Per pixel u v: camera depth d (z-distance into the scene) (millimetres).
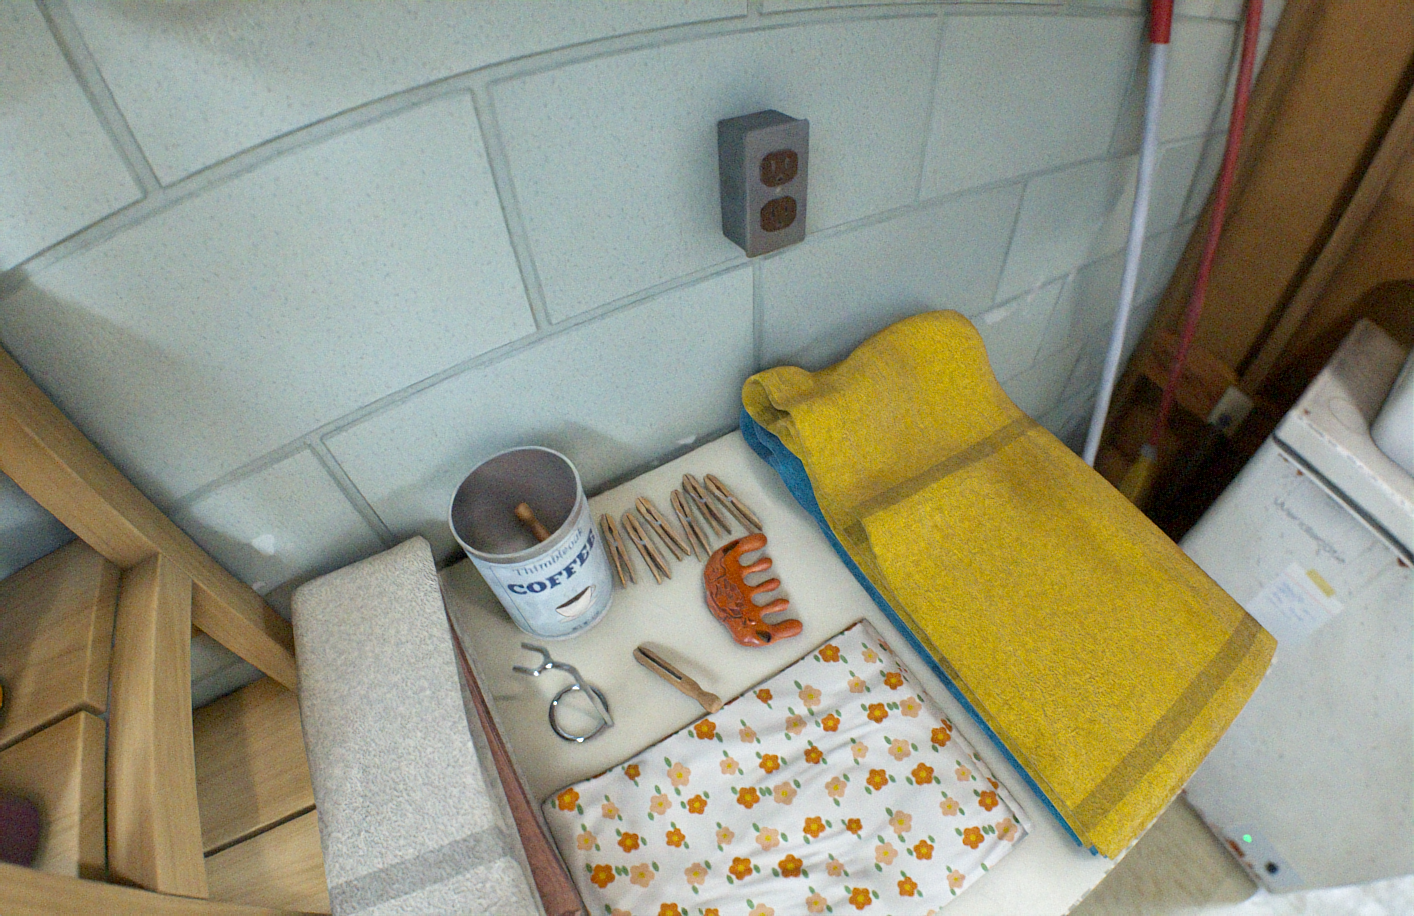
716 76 387
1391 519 508
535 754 440
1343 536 577
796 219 459
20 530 298
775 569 541
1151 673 406
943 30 447
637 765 428
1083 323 1020
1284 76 761
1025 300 837
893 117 488
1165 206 901
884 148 509
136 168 236
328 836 322
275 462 402
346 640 417
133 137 225
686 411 614
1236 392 1102
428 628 424
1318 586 627
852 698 449
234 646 429
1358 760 610
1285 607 685
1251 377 1059
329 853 315
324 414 401
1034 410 1162
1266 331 1062
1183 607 437
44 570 306
